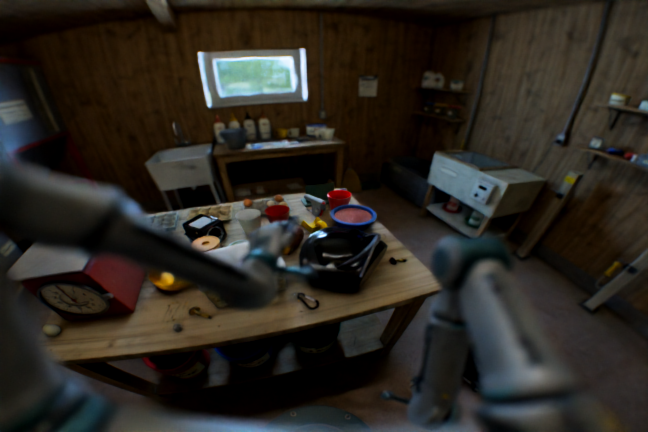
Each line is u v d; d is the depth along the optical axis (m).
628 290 1.207
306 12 1.841
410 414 0.342
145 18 1.510
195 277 0.253
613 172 1.220
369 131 2.921
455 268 0.292
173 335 0.577
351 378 1.124
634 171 1.092
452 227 2.369
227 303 0.339
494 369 0.187
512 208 1.706
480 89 2.028
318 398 1.030
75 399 0.133
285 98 2.414
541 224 1.674
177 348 0.545
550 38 1.248
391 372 1.144
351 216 0.995
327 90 2.447
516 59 1.573
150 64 1.795
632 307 1.174
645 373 0.854
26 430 0.090
